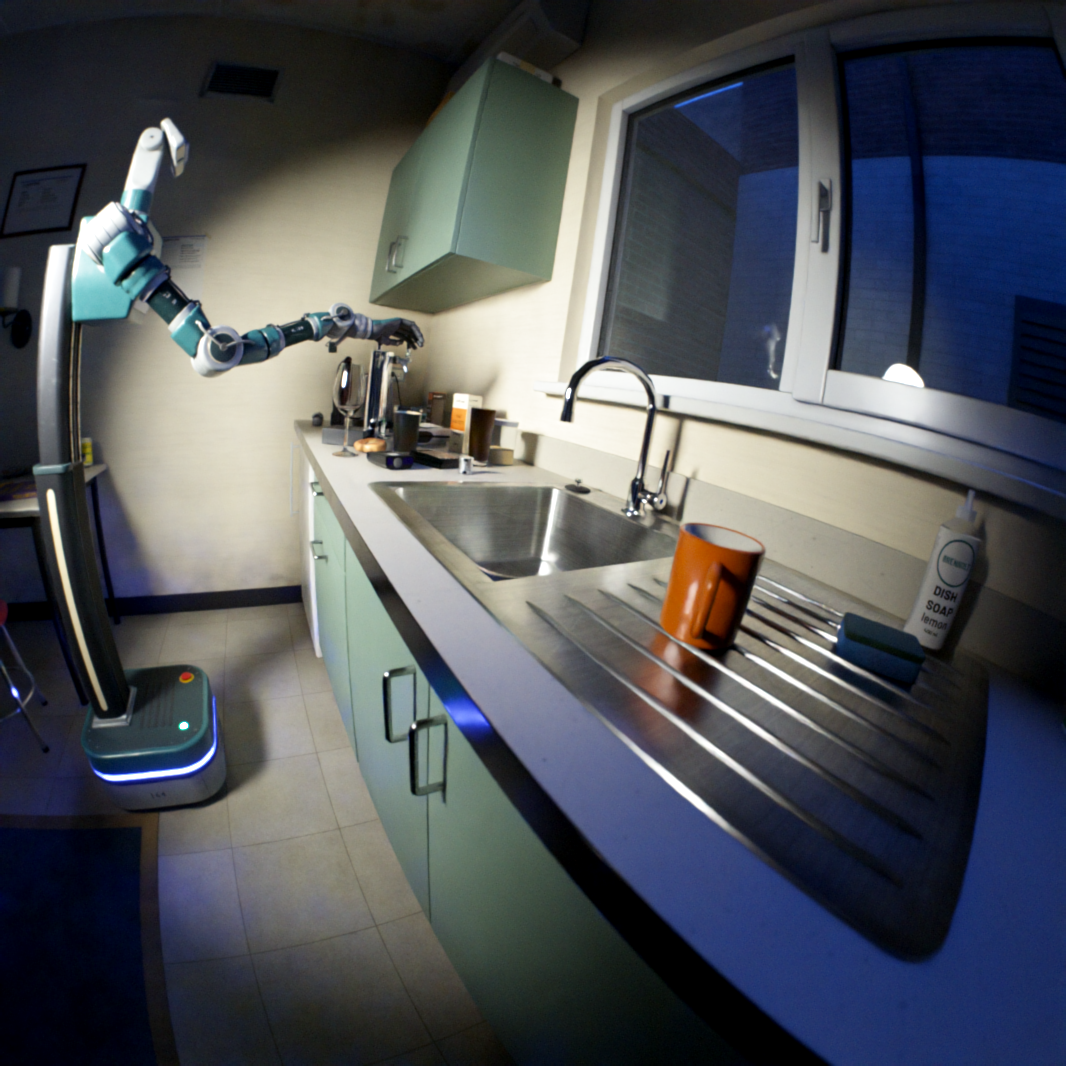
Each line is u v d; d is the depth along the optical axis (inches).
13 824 18.22
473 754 14.92
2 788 20.61
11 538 42.56
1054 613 11.88
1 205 23.55
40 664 40.10
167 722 33.13
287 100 46.23
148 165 19.72
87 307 20.63
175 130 19.18
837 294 22.67
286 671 59.89
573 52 37.85
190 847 28.53
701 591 13.90
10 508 27.65
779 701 11.45
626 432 38.70
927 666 13.97
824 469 23.99
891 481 20.30
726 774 8.73
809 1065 2.47
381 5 38.04
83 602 26.34
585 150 39.18
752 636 15.77
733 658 14.03
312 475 54.42
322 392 70.96
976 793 6.87
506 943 14.23
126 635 55.07
